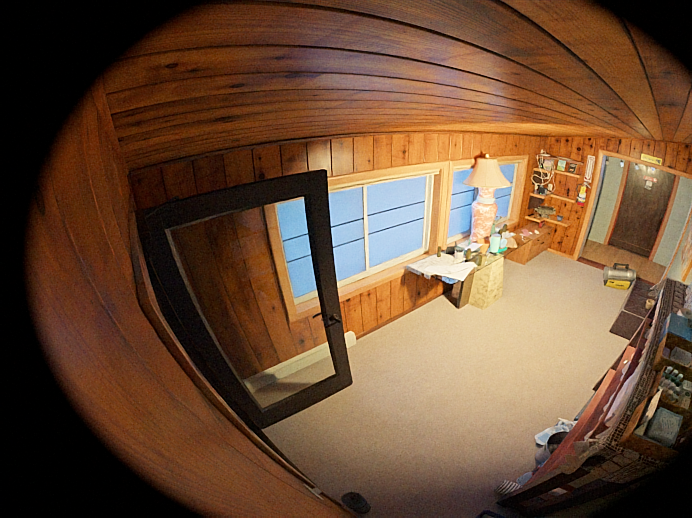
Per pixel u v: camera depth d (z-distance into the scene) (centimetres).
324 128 149.8
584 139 379.1
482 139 306.9
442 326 327.5
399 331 319.8
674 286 154.8
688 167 281.1
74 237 13.0
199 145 111.8
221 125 83.3
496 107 120.4
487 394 238.6
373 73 56.3
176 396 22.1
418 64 51.8
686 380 79.4
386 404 230.9
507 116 156.5
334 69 49.6
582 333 306.1
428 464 174.9
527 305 360.5
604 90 67.3
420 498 146.0
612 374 204.2
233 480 15.6
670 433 57.9
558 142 410.7
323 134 180.4
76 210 14.6
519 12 25.5
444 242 335.5
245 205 129.1
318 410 221.3
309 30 28.8
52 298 7.3
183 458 10.9
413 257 328.5
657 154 308.5
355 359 280.3
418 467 172.5
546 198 468.4
